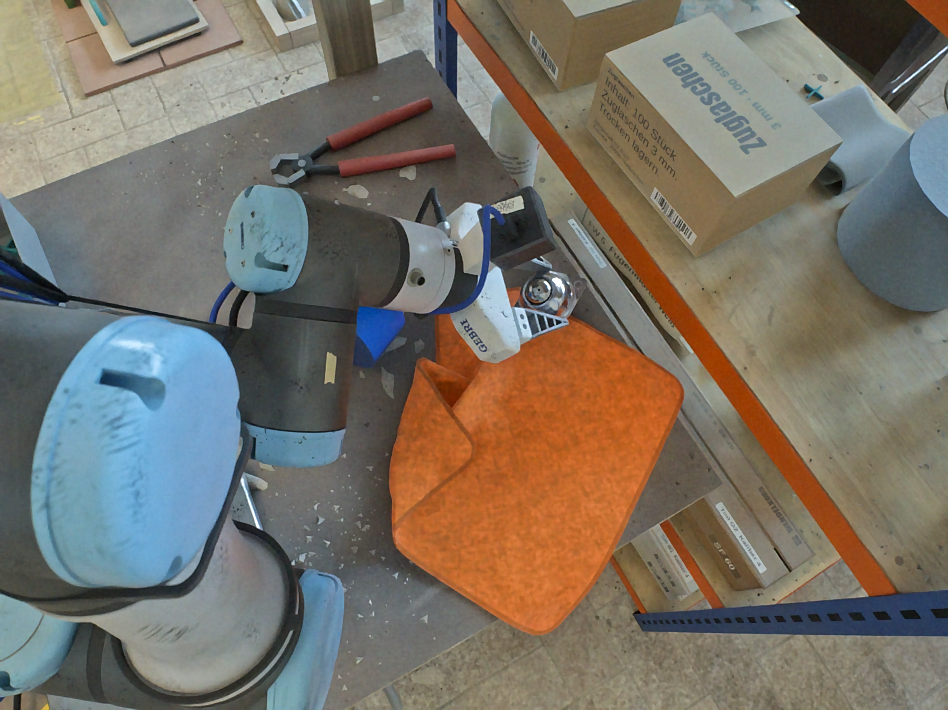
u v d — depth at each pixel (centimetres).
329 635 36.9
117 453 14.1
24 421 14.0
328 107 75.7
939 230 53.3
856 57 160.6
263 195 33.8
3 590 17.9
